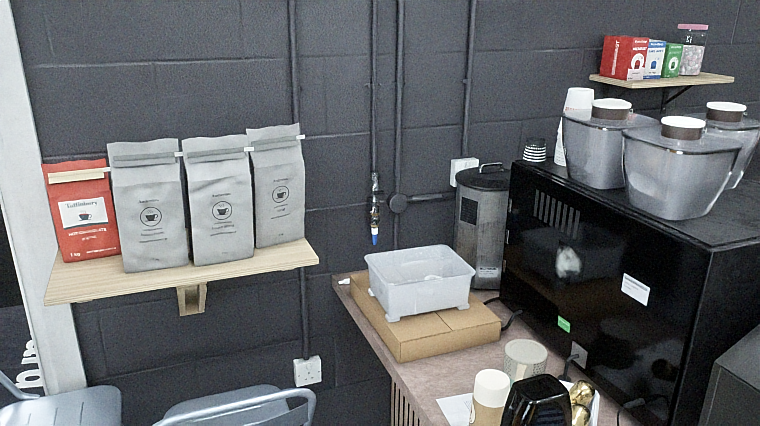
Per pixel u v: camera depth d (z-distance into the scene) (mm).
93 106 1475
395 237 1913
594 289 1311
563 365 1451
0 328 3201
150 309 1709
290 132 1533
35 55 1393
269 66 1601
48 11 1373
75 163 1419
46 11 1372
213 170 1391
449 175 1931
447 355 1485
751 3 2161
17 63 1368
